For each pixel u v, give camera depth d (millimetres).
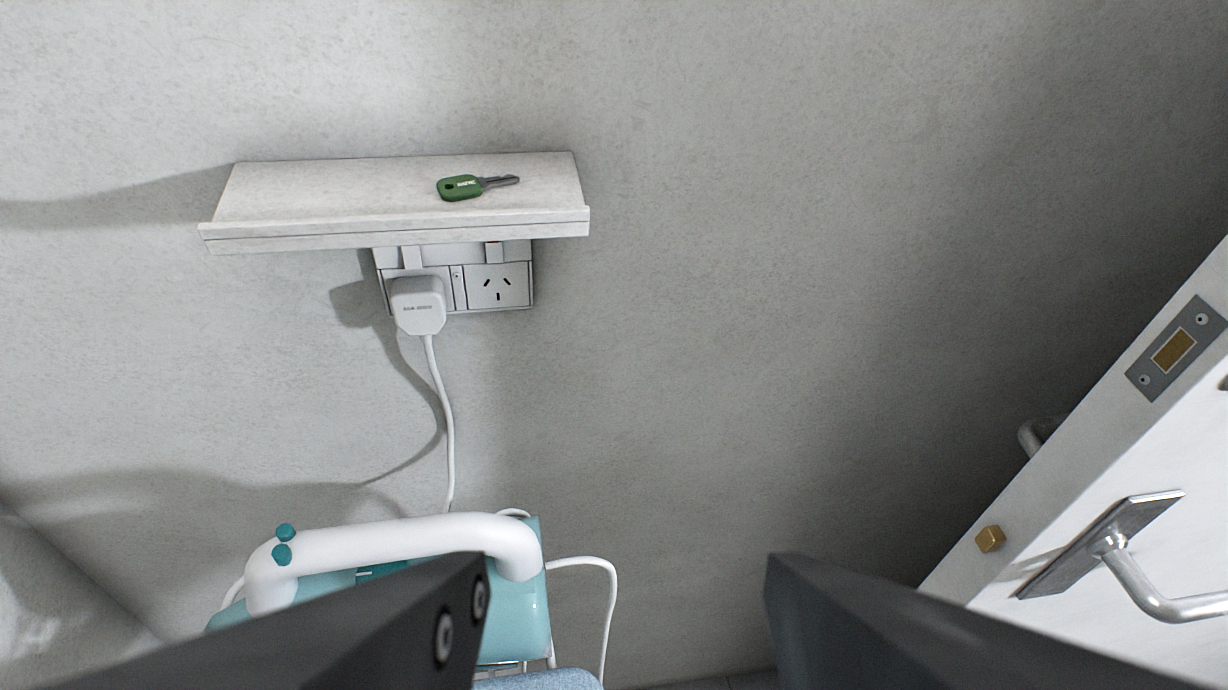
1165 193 585
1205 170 572
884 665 63
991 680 51
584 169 478
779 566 106
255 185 417
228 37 381
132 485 652
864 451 821
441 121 436
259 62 393
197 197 448
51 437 588
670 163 486
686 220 525
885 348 681
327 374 585
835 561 1049
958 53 459
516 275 527
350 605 76
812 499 889
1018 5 441
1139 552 522
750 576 1039
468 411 650
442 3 386
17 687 637
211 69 392
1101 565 529
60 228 449
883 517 962
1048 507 449
